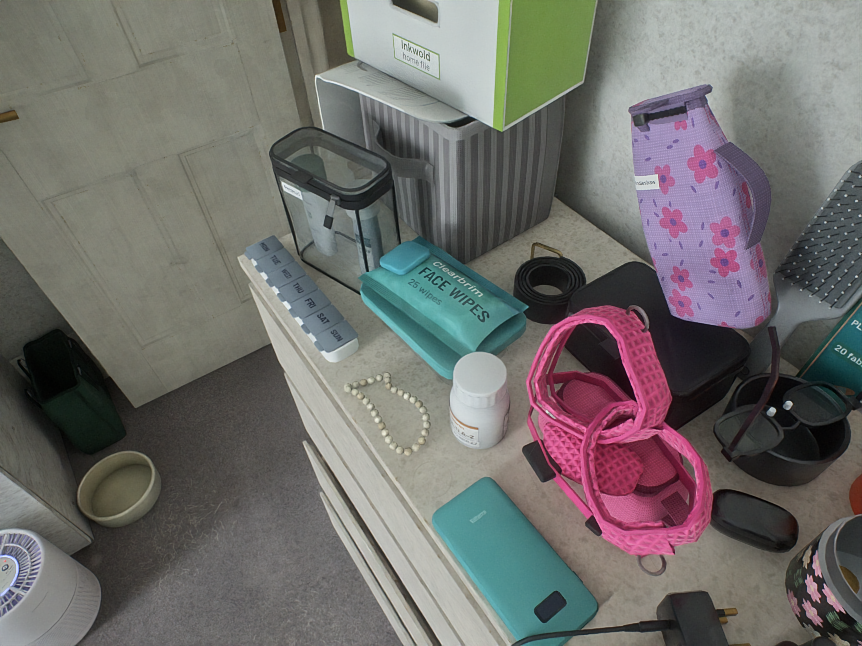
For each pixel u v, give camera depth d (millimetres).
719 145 463
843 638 433
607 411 482
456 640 712
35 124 1308
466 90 590
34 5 1195
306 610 1548
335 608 1547
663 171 498
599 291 605
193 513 1734
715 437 573
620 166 729
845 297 516
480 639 572
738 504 503
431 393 621
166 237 1650
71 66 1289
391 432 593
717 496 511
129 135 1424
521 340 661
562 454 492
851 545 487
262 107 1555
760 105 551
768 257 617
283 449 1853
